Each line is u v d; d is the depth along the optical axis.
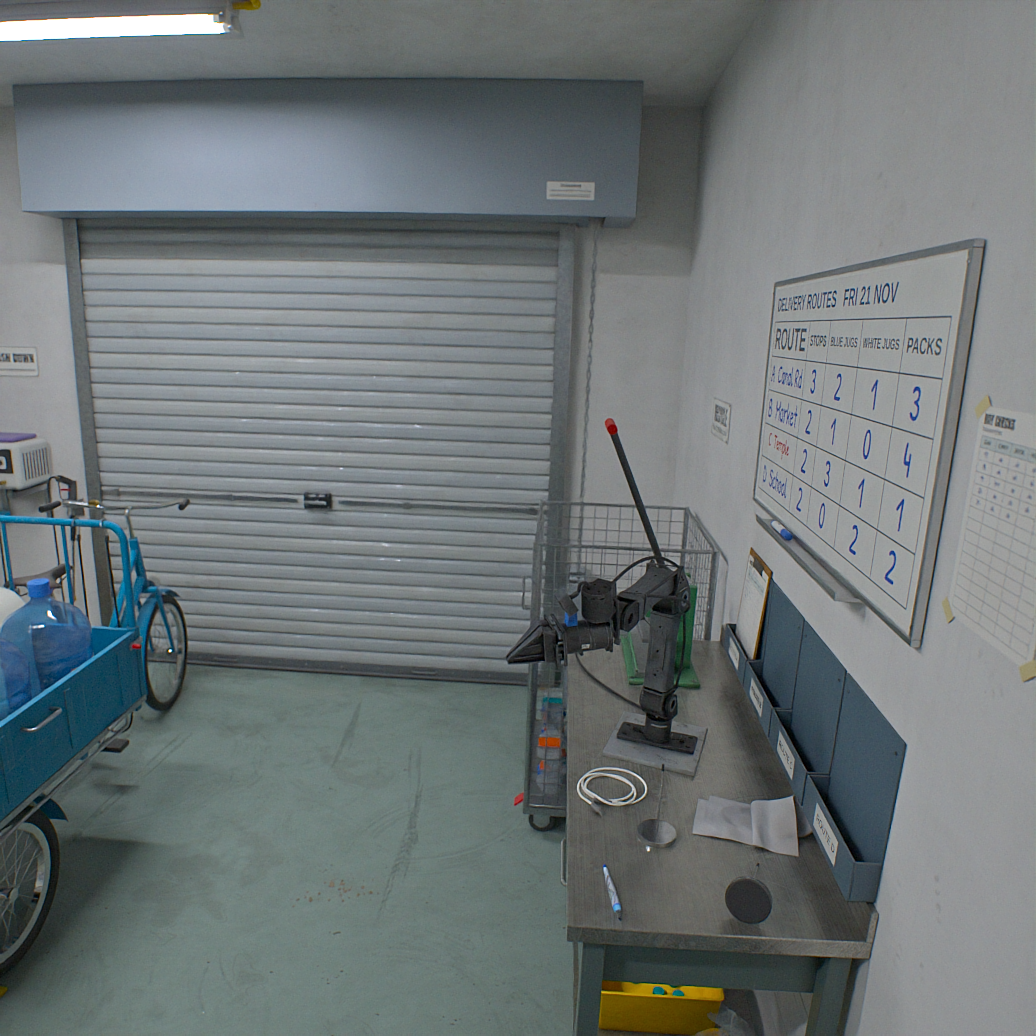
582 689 2.138
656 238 3.523
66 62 2.934
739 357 2.472
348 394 3.740
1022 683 0.889
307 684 3.959
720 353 2.781
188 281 3.659
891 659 1.252
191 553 3.996
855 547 1.393
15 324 3.826
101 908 2.373
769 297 2.127
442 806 2.983
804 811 1.489
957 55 1.092
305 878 2.558
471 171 3.172
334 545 3.931
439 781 3.149
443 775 3.193
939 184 1.145
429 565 3.921
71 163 3.270
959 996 0.973
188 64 2.967
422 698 3.854
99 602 4.072
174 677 3.776
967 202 1.059
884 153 1.356
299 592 4.009
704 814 1.584
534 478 3.778
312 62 2.936
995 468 0.966
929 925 1.067
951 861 1.022
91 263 3.669
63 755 2.179
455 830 2.841
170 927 2.314
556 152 3.131
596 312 3.622
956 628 1.049
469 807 2.983
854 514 1.405
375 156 3.183
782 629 1.855
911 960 1.112
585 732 1.908
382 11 2.432
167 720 3.543
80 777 3.064
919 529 1.143
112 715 2.429
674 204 3.482
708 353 3.017
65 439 3.955
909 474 1.185
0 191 3.670
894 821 1.204
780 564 1.916
